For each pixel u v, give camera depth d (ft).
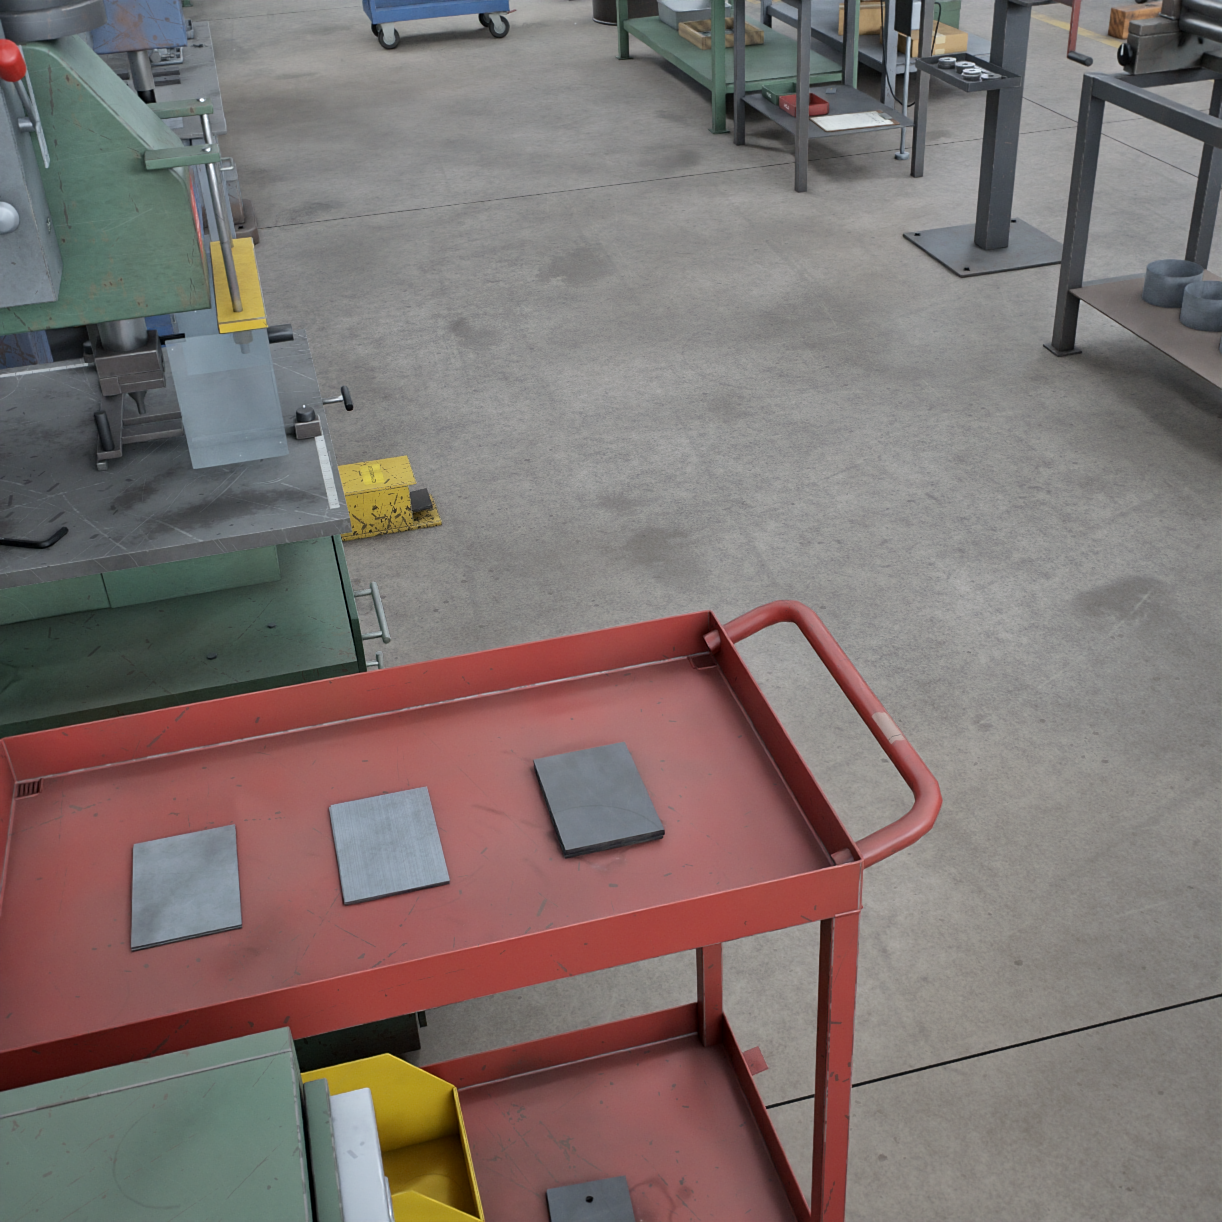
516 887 4.757
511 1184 6.288
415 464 13.311
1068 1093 7.186
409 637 10.896
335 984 4.207
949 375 14.394
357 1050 7.408
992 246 17.233
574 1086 6.706
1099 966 7.864
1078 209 13.945
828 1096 5.025
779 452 13.166
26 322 6.000
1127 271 16.532
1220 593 10.875
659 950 4.467
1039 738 9.530
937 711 9.824
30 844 5.055
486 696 5.660
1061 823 8.832
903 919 8.221
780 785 5.126
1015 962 7.915
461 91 25.306
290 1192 3.257
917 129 19.556
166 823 5.113
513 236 18.622
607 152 21.671
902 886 8.442
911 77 24.596
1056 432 13.235
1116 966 7.859
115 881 4.875
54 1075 4.113
